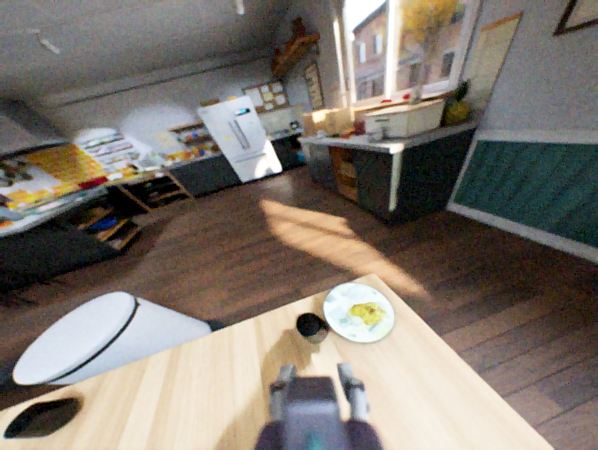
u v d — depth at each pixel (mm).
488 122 1082
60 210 1902
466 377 235
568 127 837
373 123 1297
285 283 1343
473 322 872
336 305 259
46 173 3343
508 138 1029
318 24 1897
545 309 850
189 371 319
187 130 3519
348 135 1623
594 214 895
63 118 2948
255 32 2562
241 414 255
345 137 1634
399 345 281
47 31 1578
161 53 2441
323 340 295
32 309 1806
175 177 3440
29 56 1822
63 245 2064
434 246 1315
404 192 1351
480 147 1174
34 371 546
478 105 1077
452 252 1237
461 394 224
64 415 284
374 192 1513
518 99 930
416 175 1268
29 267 2119
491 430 197
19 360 602
